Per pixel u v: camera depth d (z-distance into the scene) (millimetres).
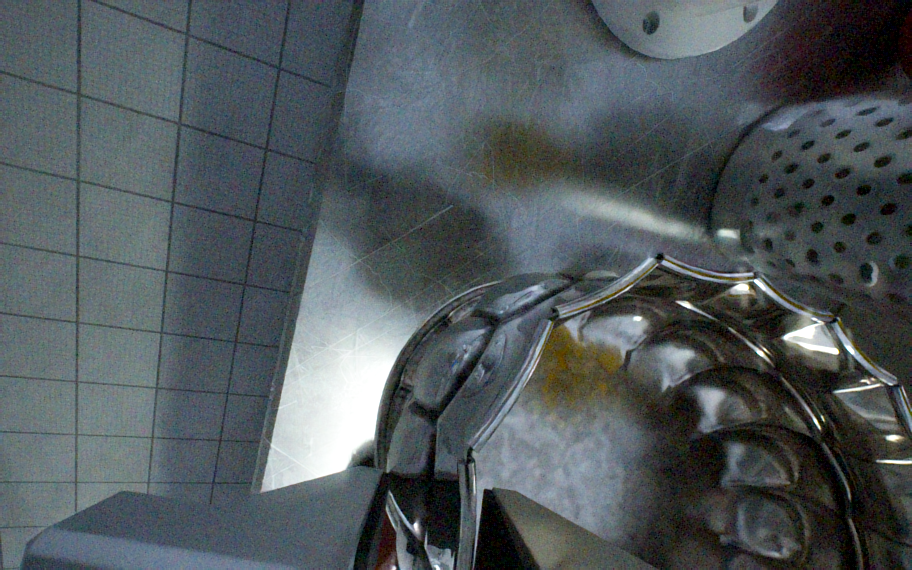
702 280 73
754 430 132
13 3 761
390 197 174
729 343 121
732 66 193
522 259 206
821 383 96
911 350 260
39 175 877
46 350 1026
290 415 206
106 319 1035
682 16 166
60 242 939
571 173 193
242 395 1231
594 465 123
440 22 152
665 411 133
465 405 74
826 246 171
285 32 892
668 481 131
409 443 79
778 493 131
